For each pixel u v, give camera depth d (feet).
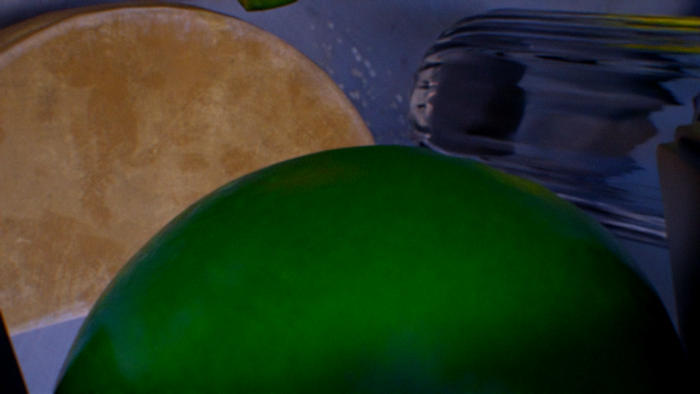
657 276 1.183
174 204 0.828
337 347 0.262
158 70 0.806
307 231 0.283
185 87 0.821
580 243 0.296
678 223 0.309
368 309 0.266
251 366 0.264
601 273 0.292
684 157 0.291
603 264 0.295
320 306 0.268
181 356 0.271
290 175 0.308
